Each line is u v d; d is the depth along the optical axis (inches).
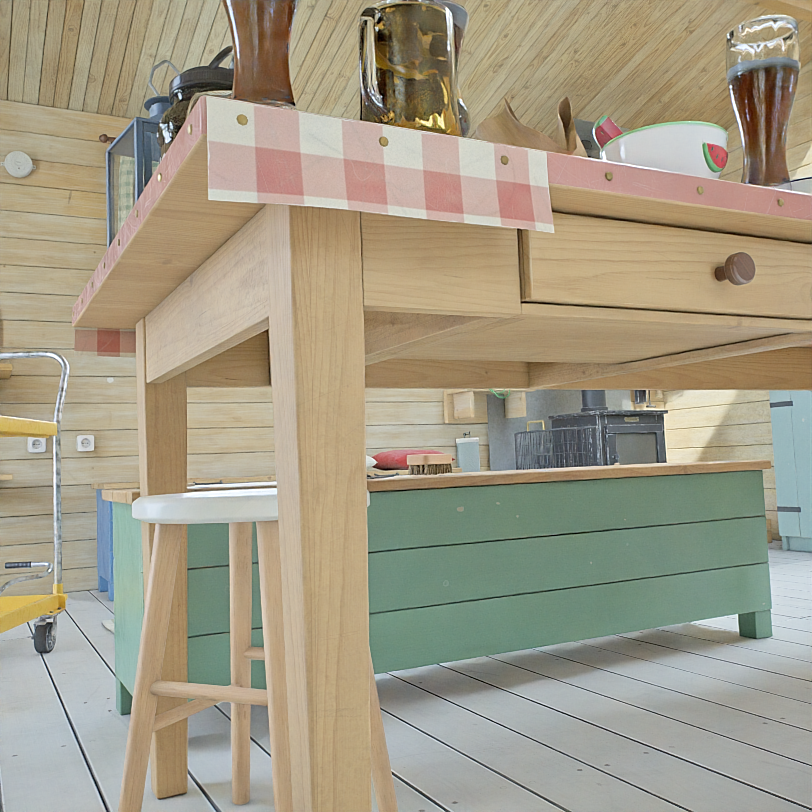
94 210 146.07
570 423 170.92
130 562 62.13
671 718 60.48
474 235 30.93
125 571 64.11
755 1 143.63
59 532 96.15
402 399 170.40
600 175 30.52
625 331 40.82
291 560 27.81
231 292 34.12
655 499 79.49
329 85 150.79
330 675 27.04
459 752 55.28
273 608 37.83
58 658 88.78
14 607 94.90
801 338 42.74
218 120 24.09
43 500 138.57
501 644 70.46
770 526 170.68
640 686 69.00
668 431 201.18
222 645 59.93
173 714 42.17
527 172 28.97
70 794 50.57
